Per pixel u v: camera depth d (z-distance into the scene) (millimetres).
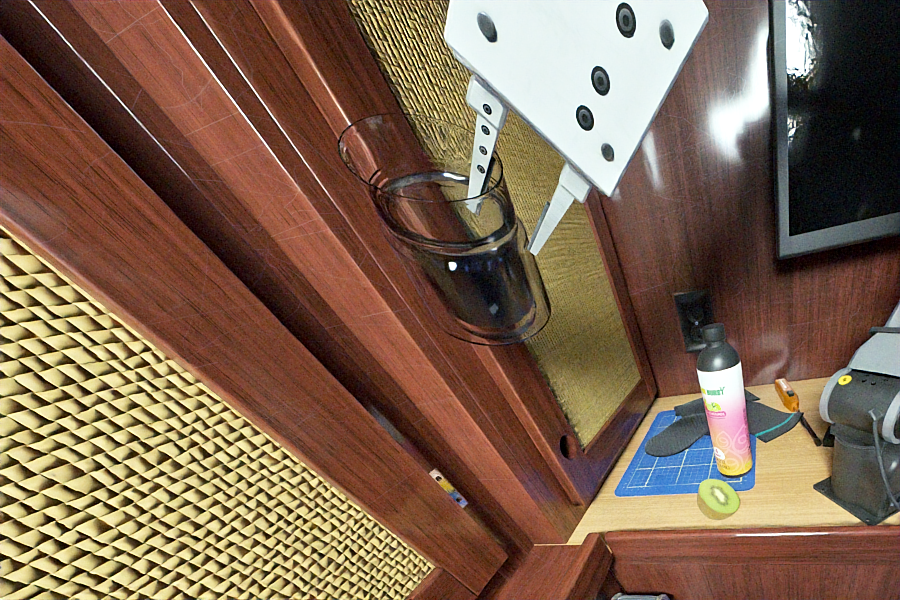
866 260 555
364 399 261
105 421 154
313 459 217
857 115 380
